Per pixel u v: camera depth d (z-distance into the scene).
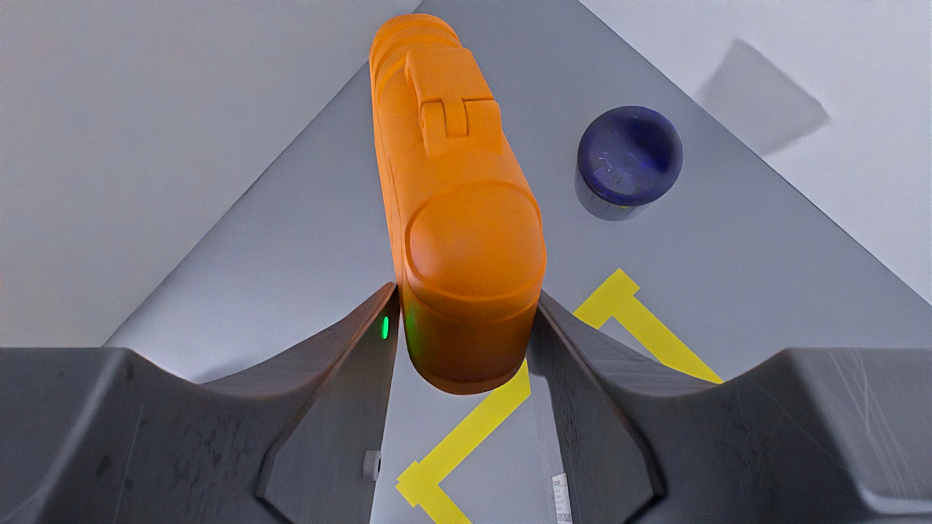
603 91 0.410
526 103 0.419
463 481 0.410
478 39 0.429
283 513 0.063
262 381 0.074
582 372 0.085
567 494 0.099
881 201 0.315
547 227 0.411
